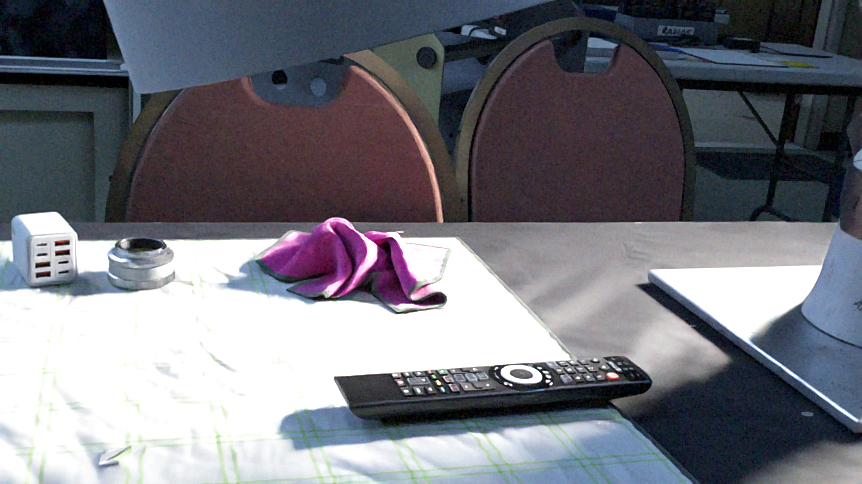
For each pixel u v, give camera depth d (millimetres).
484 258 1030
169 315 822
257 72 429
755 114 3197
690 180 1662
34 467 596
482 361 792
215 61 436
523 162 1573
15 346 744
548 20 2210
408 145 1161
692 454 682
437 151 1177
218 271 926
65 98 2587
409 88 1167
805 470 675
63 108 2593
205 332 797
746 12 7932
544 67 1567
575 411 725
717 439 706
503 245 1076
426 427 683
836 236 894
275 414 682
